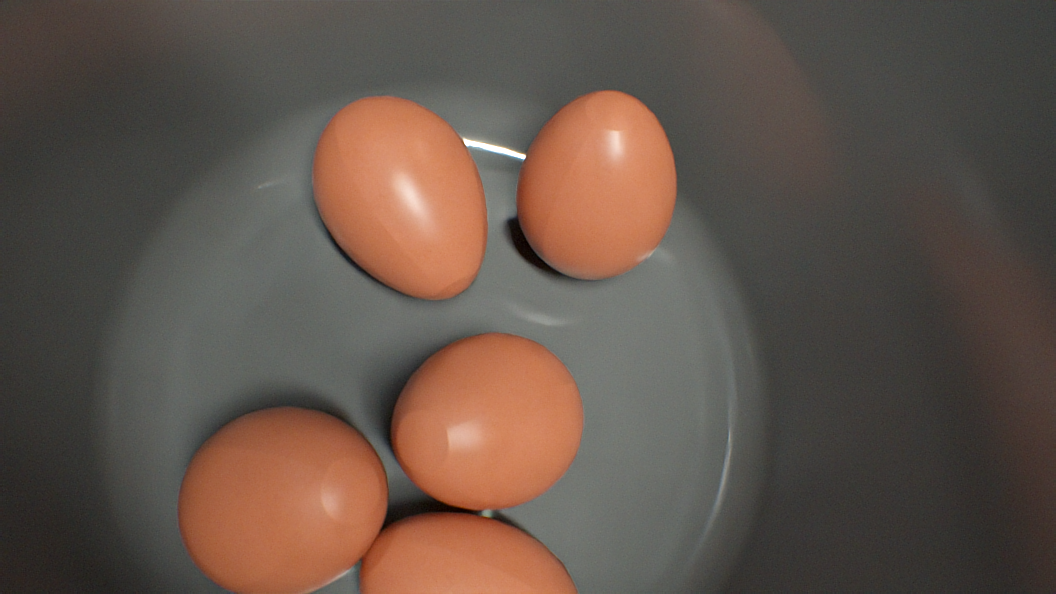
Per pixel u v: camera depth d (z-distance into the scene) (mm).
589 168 261
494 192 330
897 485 232
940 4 210
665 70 286
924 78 222
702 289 328
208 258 301
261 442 229
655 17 271
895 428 241
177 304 294
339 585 278
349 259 312
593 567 295
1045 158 199
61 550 223
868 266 256
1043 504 187
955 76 215
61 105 223
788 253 288
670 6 265
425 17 286
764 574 267
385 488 236
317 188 277
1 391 218
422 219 266
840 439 263
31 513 217
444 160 270
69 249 246
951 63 214
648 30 276
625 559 297
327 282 308
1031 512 189
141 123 253
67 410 249
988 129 211
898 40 224
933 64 219
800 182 273
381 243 269
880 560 224
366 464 230
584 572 293
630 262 289
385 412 298
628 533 300
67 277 247
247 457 226
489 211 327
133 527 263
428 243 268
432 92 320
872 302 256
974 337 219
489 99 325
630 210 269
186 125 271
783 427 293
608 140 258
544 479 253
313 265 309
